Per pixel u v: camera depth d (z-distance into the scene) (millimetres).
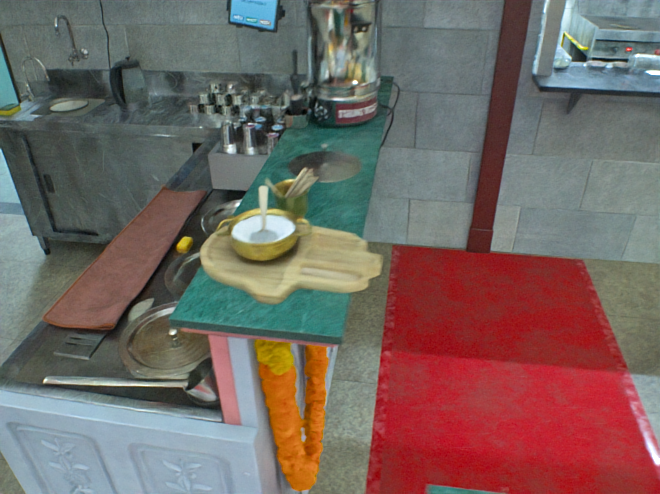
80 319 1323
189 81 2760
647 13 4689
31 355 1231
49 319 1312
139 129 2457
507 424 2029
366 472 1872
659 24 4421
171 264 1466
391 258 2998
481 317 2559
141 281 1448
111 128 2478
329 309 908
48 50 2813
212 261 1011
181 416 1067
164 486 1178
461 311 2599
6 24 2768
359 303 2669
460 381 2219
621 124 2539
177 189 1949
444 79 2566
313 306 915
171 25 2638
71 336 1282
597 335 2436
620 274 2839
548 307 2612
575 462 1880
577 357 2321
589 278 2810
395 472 1866
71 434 1121
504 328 2490
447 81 2569
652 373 2235
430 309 2615
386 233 3099
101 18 2671
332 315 895
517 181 2791
